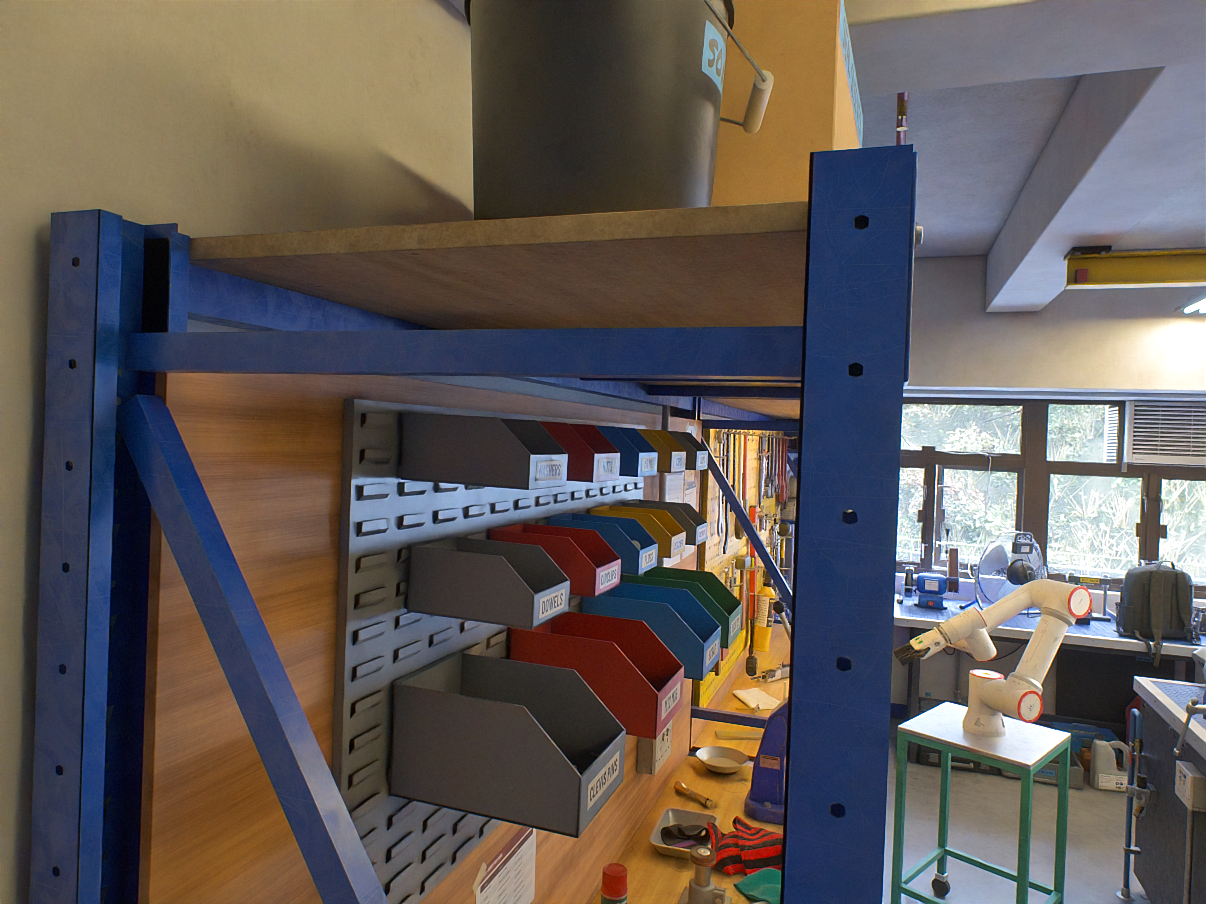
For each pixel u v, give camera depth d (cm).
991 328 492.1
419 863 98.4
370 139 99.3
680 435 160.3
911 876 311.6
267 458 73.3
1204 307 440.9
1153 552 511.2
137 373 67.5
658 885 171.4
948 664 541.5
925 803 421.0
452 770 87.6
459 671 103.5
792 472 443.6
